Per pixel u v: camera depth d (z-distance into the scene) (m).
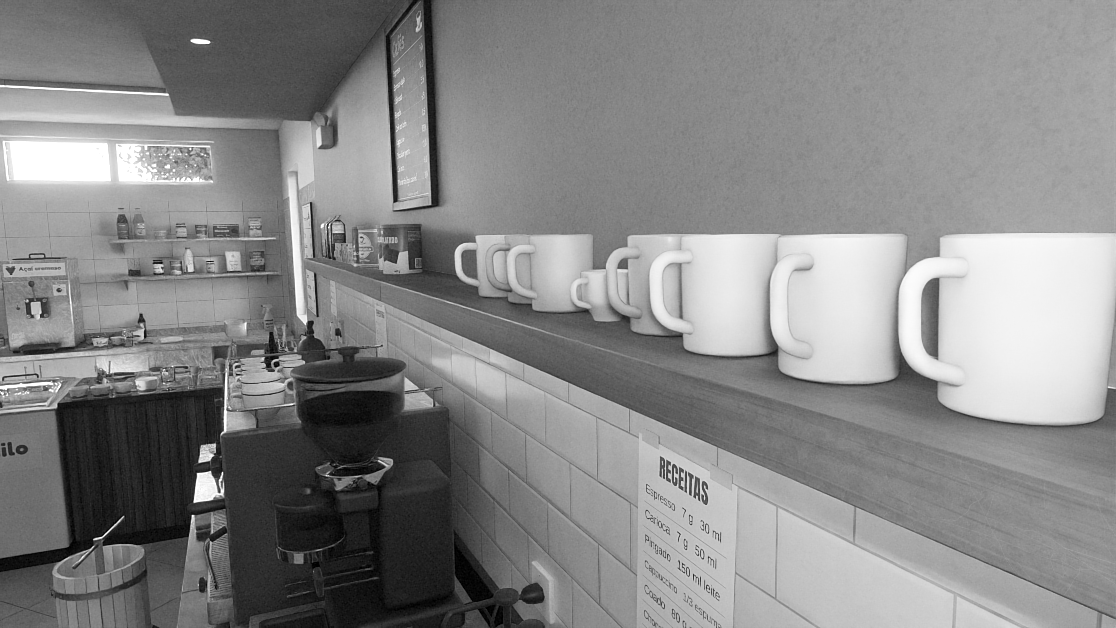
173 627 3.350
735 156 0.763
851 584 0.655
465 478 1.782
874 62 0.594
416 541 1.365
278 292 6.889
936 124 0.546
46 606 3.564
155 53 2.634
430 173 1.820
